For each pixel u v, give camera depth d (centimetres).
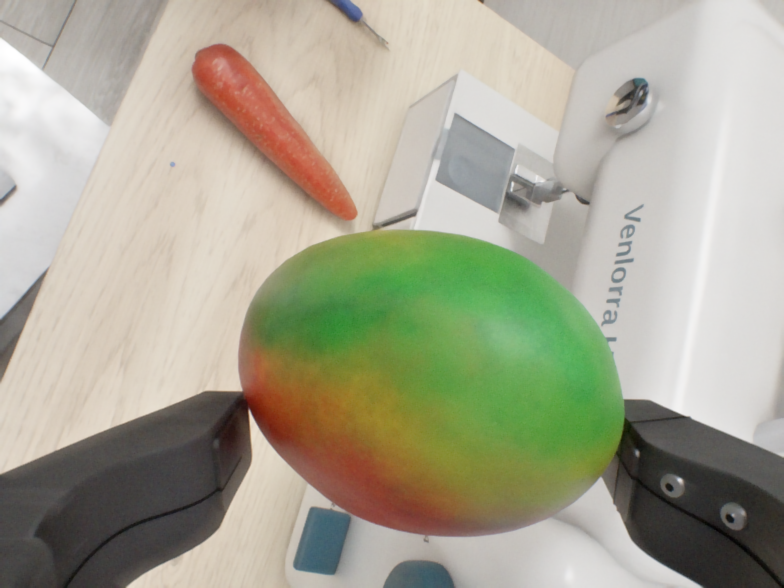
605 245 28.4
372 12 49.5
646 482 10.3
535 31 112.6
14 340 88.9
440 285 9.2
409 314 9.0
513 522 10.3
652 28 30.8
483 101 44.0
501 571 23.3
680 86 27.5
